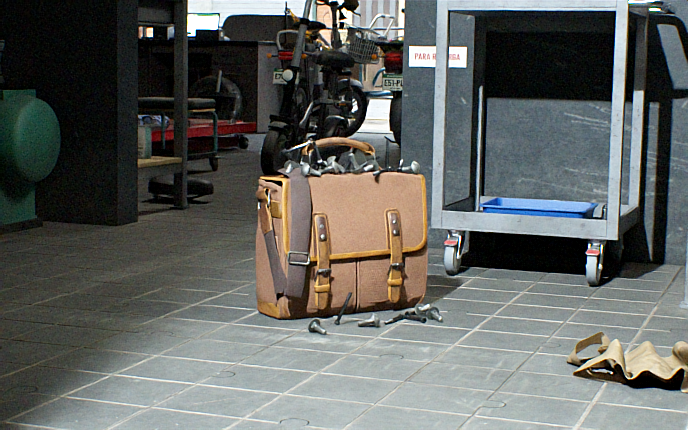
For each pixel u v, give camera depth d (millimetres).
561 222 3345
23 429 1956
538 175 3836
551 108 3801
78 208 4394
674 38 3660
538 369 2408
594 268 3296
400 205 2931
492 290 3247
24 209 4209
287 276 2756
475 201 3839
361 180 2885
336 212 2839
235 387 2232
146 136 4732
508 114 3848
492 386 2274
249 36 10805
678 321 2893
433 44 3905
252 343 2583
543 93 3805
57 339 2585
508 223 3394
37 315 2822
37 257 3639
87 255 3694
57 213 4425
